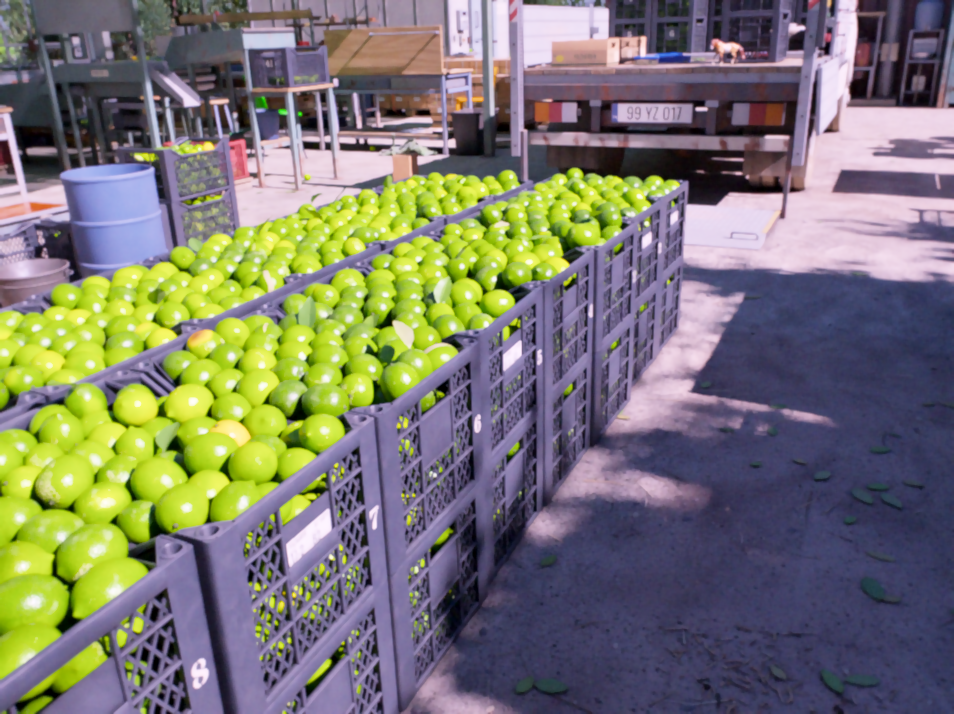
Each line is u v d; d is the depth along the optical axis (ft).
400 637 4.637
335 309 5.670
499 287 6.410
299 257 6.937
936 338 10.218
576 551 6.273
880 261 13.571
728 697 4.857
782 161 18.329
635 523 6.595
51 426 3.995
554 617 5.567
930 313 11.102
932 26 36.664
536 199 8.952
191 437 4.079
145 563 3.064
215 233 16.276
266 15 28.250
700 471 7.346
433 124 33.690
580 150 20.258
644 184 9.839
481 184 9.706
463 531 5.291
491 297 5.819
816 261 13.687
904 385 8.925
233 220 16.681
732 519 6.605
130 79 22.312
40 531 3.174
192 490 3.360
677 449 7.731
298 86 21.114
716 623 5.468
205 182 15.947
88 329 5.447
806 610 5.557
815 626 5.410
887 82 38.599
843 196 18.751
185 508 3.291
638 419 8.353
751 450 7.671
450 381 4.789
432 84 26.790
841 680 4.956
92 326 5.487
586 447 7.693
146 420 4.287
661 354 10.011
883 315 11.082
